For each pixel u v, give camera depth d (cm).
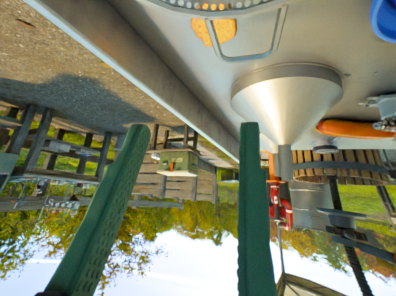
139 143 15.8
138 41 27.6
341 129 46.5
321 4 22.6
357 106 42.2
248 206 10.8
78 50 172.6
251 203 10.9
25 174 258.9
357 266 101.1
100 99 254.5
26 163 266.2
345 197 1168.6
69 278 10.9
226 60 19.8
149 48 29.6
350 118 47.5
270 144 54.2
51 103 276.8
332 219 106.6
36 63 195.5
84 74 205.3
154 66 30.3
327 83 30.9
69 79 216.4
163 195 383.8
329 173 99.9
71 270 11.0
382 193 470.3
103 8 23.0
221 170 689.1
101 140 437.9
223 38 26.6
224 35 26.1
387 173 101.2
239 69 33.3
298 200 276.2
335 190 110.9
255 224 10.3
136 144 15.4
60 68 198.9
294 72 30.6
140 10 24.5
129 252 1067.2
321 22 24.5
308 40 27.0
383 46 28.0
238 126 56.9
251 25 25.3
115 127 351.2
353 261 101.7
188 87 39.4
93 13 21.7
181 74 35.6
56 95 253.5
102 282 1041.2
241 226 10.5
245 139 13.5
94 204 13.0
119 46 24.5
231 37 26.4
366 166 98.0
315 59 30.2
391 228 4693.8
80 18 20.4
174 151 293.9
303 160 109.7
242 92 34.8
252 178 11.7
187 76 36.1
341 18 24.1
